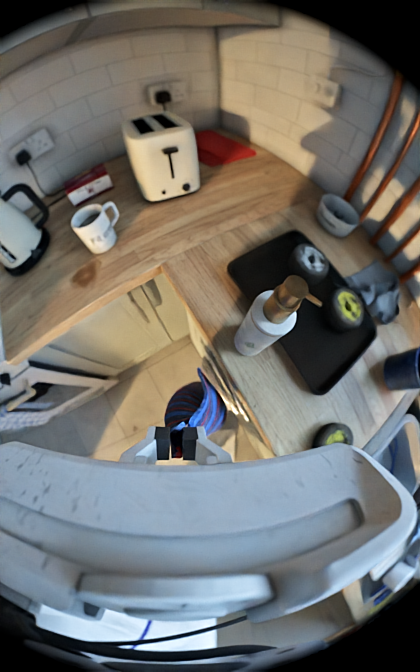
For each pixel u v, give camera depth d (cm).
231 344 36.2
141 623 8.0
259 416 32.3
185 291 40.0
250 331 25.2
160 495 6.4
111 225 42.4
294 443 30.0
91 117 40.0
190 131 30.7
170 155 34.4
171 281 41.0
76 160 53.1
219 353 36.0
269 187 46.5
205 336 38.1
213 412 29.4
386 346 31.4
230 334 36.7
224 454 9.7
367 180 28.8
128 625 7.0
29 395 52.0
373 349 31.9
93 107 36.6
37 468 6.7
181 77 34.6
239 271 39.8
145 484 6.9
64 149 46.5
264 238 41.6
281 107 32.7
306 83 18.3
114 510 5.5
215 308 38.3
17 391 57.6
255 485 6.6
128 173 54.7
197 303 39.0
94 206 38.4
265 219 43.1
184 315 88.1
